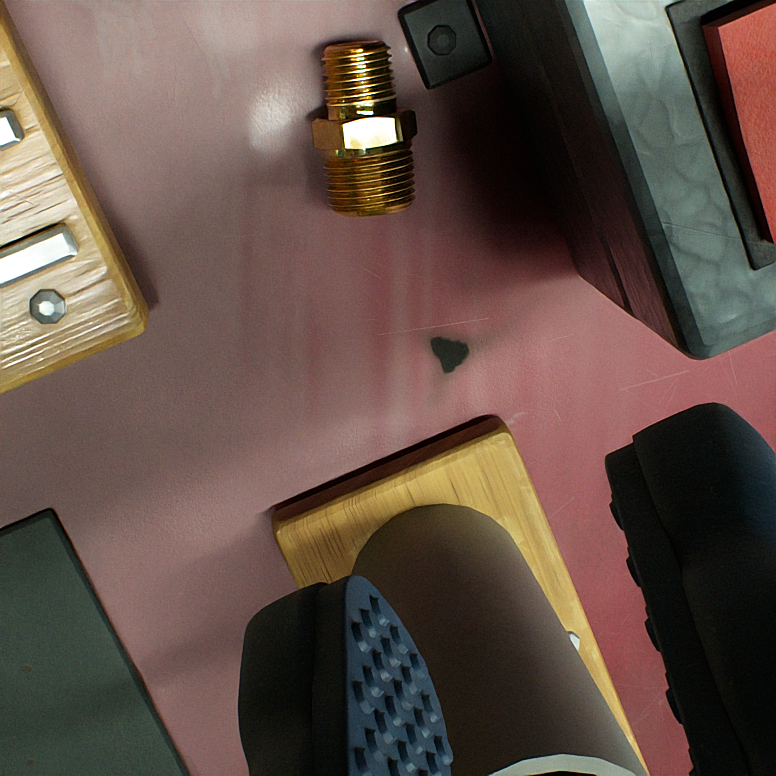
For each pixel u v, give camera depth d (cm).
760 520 12.4
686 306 22.5
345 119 26.8
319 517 29.3
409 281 29.5
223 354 29.4
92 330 27.3
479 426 30.0
